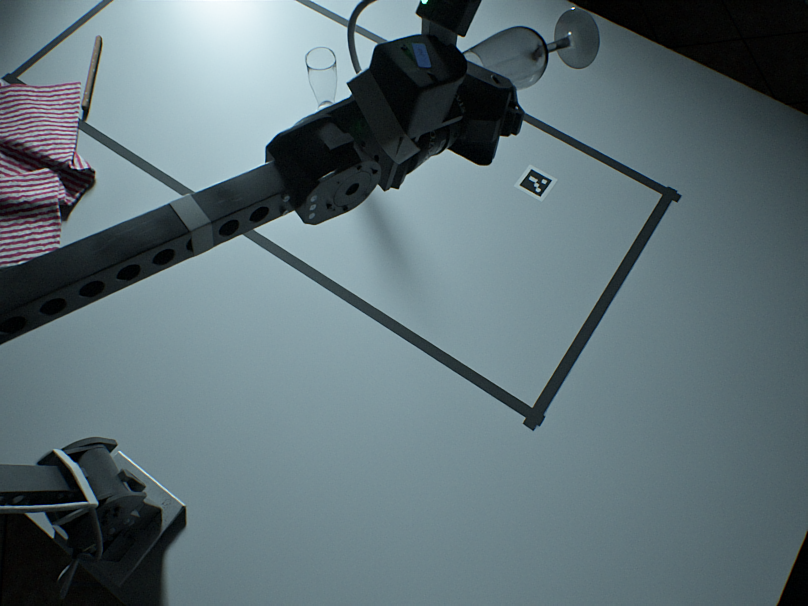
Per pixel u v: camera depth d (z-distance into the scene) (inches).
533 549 33.46
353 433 36.03
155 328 38.69
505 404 36.71
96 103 46.03
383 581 32.82
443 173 43.43
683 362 37.78
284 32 48.93
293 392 37.02
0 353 38.01
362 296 39.58
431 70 19.81
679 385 37.19
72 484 26.62
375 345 38.23
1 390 37.06
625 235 41.41
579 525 33.95
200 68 47.41
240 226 19.69
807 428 36.11
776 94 82.99
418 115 20.19
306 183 20.05
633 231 41.53
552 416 36.43
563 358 37.87
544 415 36.44
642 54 48.00
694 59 85.50
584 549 33.45
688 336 38.47
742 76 84.27
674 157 44.01
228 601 32.42
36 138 43.69
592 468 35.20
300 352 38.05
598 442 35.80
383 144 20.86
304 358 37.89
